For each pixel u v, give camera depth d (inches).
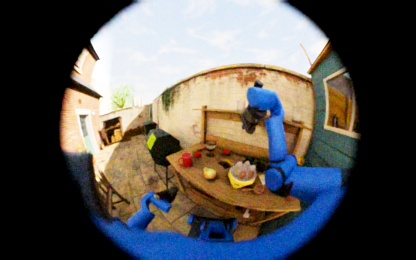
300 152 12.31
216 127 36.61
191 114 44.84
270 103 6.78
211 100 34.96
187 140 53.02
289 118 15.80
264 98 6.32
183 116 50.11
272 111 7.88
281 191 2.66
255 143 26.93
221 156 27.94
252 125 11.80
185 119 49.35
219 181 16.24
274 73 14.07
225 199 10.67
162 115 75.77
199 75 34.80
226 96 30.08
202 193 29.77
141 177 33.78
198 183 15.34
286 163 4.31
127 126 93.27
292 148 15.77
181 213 18.86
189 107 44.75
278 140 5.66
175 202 25.97
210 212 22.58
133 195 13.14
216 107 34.15
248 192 11.43
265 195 8.69
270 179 4.78
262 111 8.51
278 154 5.42
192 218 14.29
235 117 27.72
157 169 51.32
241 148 28.59
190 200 30.42
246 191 11.89
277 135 5.78
